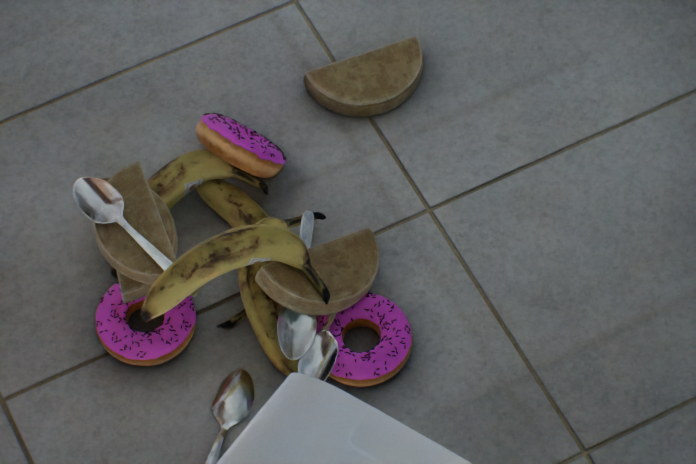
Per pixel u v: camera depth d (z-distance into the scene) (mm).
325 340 2021
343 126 2213
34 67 2272
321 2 2308
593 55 2254
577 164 2176
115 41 2288
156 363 2043
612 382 2031
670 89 2225
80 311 2097
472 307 2084
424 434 2007
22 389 2050
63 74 2265
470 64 2253
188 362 2060
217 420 2021
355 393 2034
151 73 2261
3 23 2308
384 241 2131
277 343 2021
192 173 2120
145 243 2022
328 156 2192
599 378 2034
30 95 2251
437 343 2062
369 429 1565
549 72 2244
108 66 2269
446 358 2052
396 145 2197
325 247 2043
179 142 2209
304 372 2009
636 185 2158
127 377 2053
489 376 2039
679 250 2112
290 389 1600
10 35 2298
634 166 2172
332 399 1582
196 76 2257
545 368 2042
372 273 2043
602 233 2127
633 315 2072
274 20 2296
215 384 2045
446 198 2157
